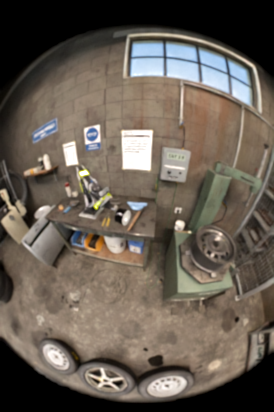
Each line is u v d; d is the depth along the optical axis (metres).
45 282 1.019
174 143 0.875
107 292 1.139
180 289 0.698
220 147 0.783
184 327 0.744
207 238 0.790
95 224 0.908
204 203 0.915
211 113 0.587
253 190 0.634
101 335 0.643
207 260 0.688
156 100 0.620
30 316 0.447
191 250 0.861
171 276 0.979
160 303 1.048
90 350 0.423
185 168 0.916
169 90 0.526
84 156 1.054
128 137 0.894
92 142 0.941
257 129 0.468
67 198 1.272
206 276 0.695
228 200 1.130
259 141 0.545
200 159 0.920
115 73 0.407
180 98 0.565
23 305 0.516
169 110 0.671
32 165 1.137
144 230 0.875
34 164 1.126
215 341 0.447
